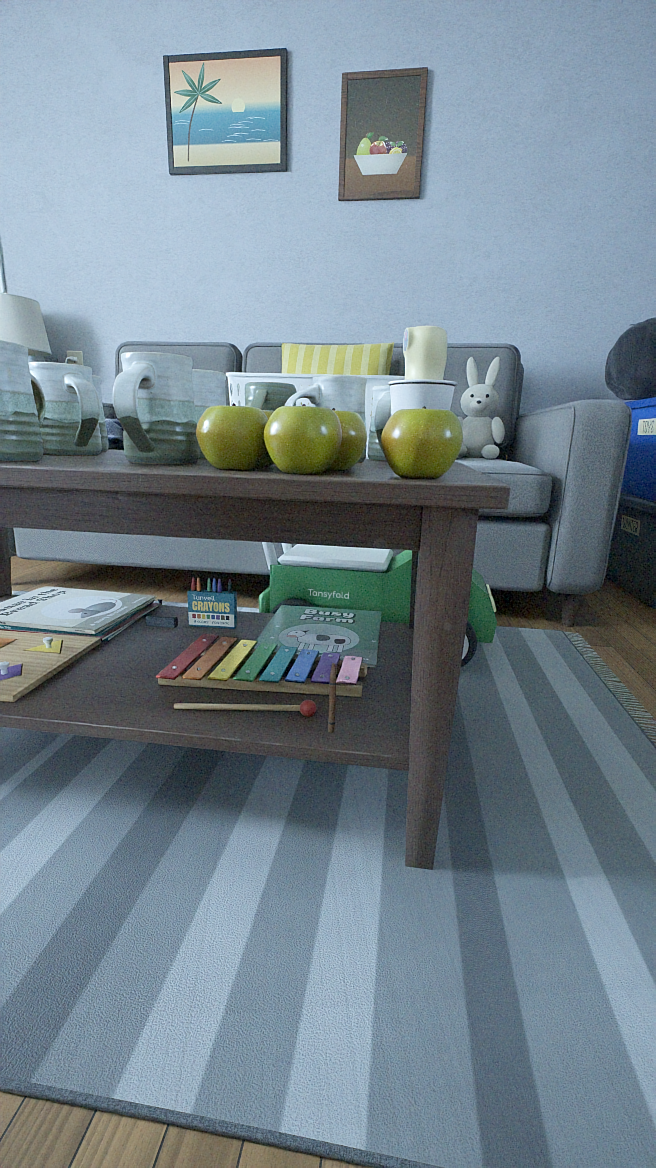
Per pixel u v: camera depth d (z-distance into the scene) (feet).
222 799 2.466
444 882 2.044
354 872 2.077
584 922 1.898
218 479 1.716
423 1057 1.474
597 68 6.091
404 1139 1.307
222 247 7.105
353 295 7.018
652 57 6.003
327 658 2.692
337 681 2.447
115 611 3.310
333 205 6.795
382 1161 1.269
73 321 7.632
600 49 6.048
